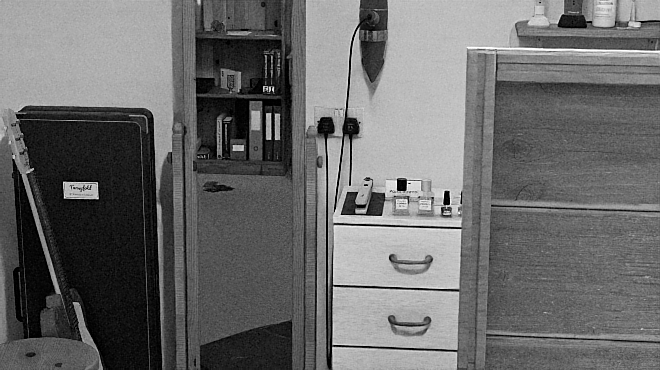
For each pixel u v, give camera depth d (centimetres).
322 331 416.1
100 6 399.4
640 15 385.1
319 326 415.9
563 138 145.0
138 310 402.1
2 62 406.1
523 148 145.7
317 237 409.4
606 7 374.5
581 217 146.8
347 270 369.0
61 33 402.4
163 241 414.3
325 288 412.8
